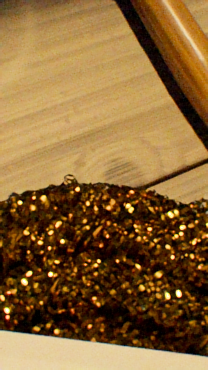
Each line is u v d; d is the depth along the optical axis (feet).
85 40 1.347
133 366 0.172
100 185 0.329
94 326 0.277
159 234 0.303
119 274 0.285
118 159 1.291
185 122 1.357
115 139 1.302
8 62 1.285
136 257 0.299
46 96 1.287
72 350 0.177
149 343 0.279
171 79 1.377
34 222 0.304
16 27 1.312
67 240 0.302
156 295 0.285
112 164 1.285
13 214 0.324
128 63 1.360
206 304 0.297
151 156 1.313
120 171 1.285
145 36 1.390
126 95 1.337
